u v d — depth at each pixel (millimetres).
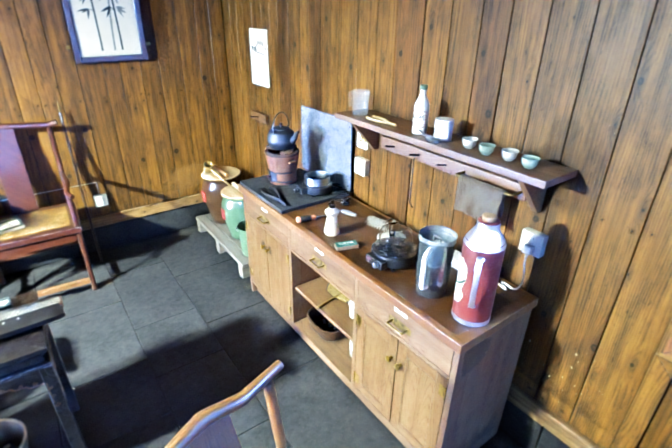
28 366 1489
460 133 1758
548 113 1440
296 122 2793
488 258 1336
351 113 2077
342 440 1940
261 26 2840
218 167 3473
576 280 1512
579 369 1590
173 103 3301
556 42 1358
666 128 1178
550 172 1375
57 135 2925
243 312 2741
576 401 1637
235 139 3690
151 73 3131
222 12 3284
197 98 3396
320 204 2346
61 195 3080
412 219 2129
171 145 3424
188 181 3610
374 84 2104
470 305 1394
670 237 1238
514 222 1659
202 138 3543
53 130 2900
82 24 2741
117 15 2836
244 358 2384
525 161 1388
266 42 2834
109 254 3340
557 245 1538
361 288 1813
